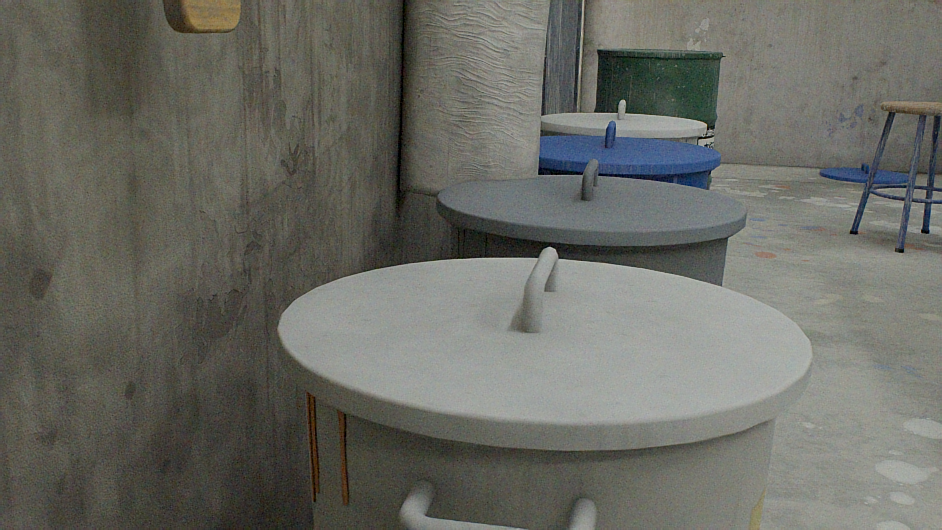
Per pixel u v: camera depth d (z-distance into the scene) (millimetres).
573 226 1095
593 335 692
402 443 613
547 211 1161
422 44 1398
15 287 593
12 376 596
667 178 1651
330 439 668
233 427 932
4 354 587
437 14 1377
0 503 593
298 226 1069
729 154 4967
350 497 661
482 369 629
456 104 1389
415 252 1626
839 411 1775
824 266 2861
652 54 2861
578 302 770
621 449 566
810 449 1611
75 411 666
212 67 835
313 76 1083
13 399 598
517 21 1375
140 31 715
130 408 739
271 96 968
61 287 640
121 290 714
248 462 975
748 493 666
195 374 844
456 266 896
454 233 1247
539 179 1398
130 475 746
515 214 1147
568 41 3528
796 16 4754
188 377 831
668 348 675
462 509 606
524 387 602
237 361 931
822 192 4165
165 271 778
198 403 854
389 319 725
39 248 614
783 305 2447
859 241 3213
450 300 771
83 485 682
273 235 999
